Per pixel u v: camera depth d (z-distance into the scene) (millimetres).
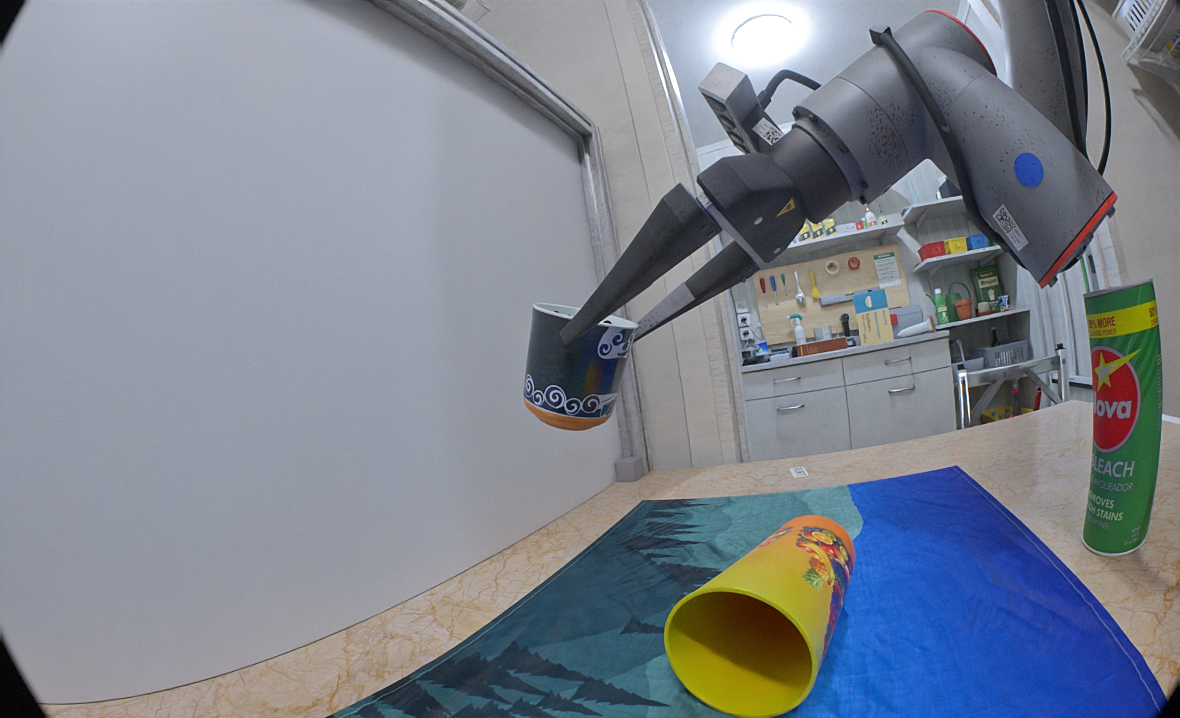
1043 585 118
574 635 244
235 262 224
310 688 155
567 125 728
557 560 388
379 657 208
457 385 422
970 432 461
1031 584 127
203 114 186
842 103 183
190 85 168
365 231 341
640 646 221
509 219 550
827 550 192
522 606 293
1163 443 112
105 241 123
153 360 159
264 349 242
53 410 79
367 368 327
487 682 191
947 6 1079
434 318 408
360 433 308
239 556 186
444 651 225
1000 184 134
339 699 152
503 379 489
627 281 232
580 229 735
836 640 176
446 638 243
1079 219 94
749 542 354
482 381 457
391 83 376
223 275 215
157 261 164
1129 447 92
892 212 2158
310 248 287
